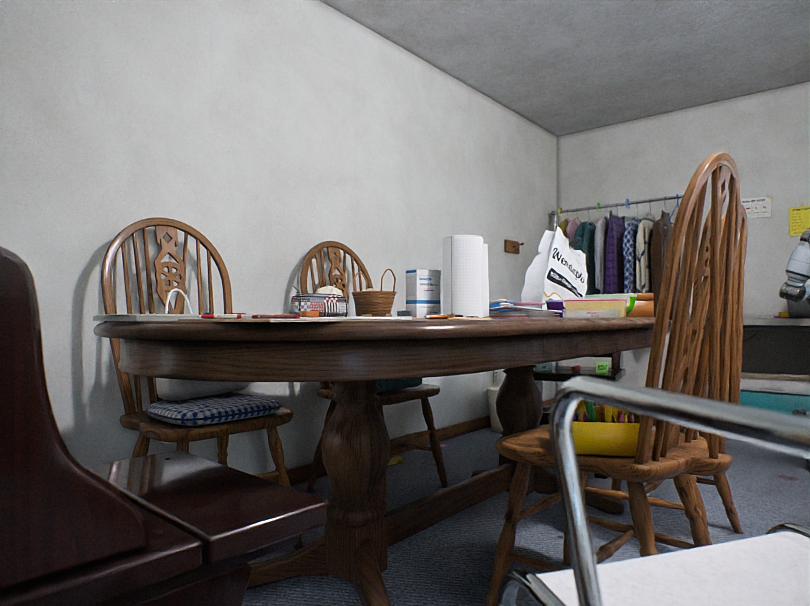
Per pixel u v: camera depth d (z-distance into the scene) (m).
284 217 2.520
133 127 2.004
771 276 3.779
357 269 2.877
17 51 1.732
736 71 3.501
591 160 4.581
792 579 0.676
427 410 2.471
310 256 2.502
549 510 2.183
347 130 2.835
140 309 1.886
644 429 1.159
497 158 3.991
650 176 4.285
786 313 3.329
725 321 1.274
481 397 3.781
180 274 2.014
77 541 0.619
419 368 1.017
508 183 4.109
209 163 2.235
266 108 2.452
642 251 3.798
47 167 1.791
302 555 1.500
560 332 1.302
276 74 2.496
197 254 2.081
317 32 2.688
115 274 1.949
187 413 1.591
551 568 1.305
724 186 1.253
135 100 2.011
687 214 1.097
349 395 1.454
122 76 1.977
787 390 3.247
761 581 0.671
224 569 0.778
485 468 2.787
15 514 0.577
